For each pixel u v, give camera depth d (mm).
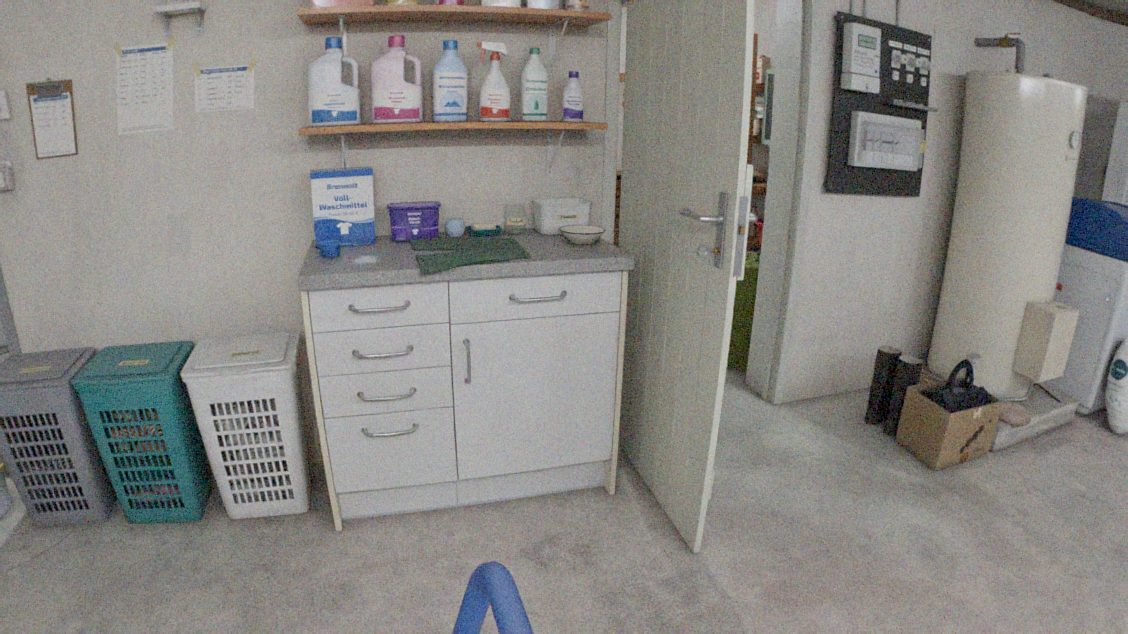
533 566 1859
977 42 2642
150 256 1922
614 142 2295
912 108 2607
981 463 2357
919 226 2894
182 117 1817
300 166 2000
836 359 2983
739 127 1498
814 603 1675
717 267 1673
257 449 1949
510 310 1898
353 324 1767
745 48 1425
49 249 1783
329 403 1819
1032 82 2196
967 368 2378
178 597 1561
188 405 1903
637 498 2216
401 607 1656
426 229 2060
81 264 1841
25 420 1602
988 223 2511
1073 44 2901
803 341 2878
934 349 2943
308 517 2017
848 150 2568
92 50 1637
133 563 1660
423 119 2075
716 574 1824
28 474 1660
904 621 1560
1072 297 2739
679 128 1829
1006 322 2542
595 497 2219
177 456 1811
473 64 2063
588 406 2087
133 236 1880
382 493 2038
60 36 1587
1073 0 2762
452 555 1891
